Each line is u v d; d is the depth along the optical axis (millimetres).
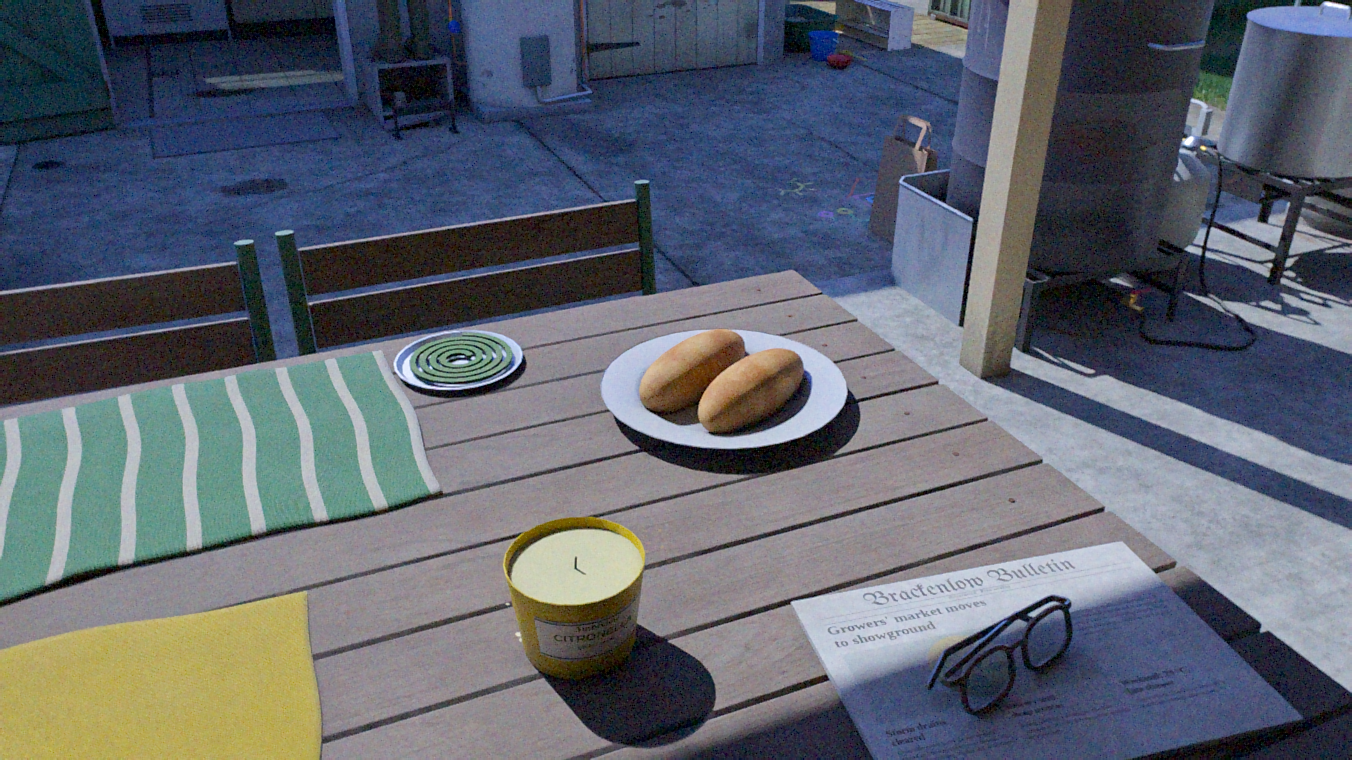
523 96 4673
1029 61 2328
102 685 771
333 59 5670
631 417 1059
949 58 5734
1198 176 3152
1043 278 2758
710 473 1007
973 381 2689
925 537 923
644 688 770
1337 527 2174
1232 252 3417
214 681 775
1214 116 4765
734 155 4277
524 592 755
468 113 4789
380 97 4597
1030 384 2677
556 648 759
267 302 3078
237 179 4001
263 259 3348
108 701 758
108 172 4062
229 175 4040
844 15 6287
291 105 4873
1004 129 2439
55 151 4279
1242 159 3200
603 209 1491
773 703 758
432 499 975
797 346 1190
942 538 922
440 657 797
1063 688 763
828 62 5527
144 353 1304
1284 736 744
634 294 3133
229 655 797
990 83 2698
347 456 1025
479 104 4731
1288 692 771
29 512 948
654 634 818
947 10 6524
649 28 5278
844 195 3874
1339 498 2261
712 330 1154
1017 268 2580
